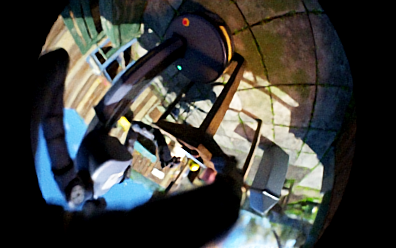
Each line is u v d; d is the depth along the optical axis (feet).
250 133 3.971
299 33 0.482
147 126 1.706
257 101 2.567
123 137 5.804
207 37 1.352
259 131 2.751
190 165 1.889
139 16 1.923
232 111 3.479
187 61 2.126
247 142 4.686
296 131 1.926
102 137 0.885
